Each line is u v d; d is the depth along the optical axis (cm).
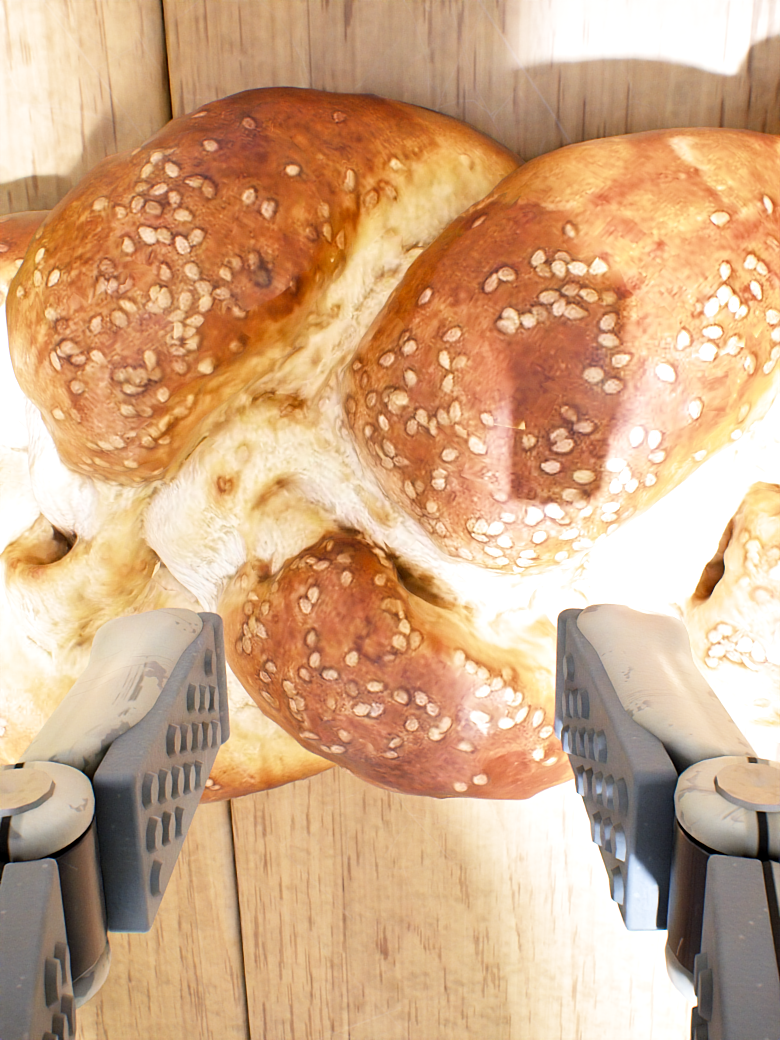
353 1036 30.3
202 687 11.0
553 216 15.8
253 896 29.0
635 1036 28.6
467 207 18.5
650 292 15.3
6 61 22.0
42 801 8.1
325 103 17.9
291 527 18.4
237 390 17.9
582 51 20.2
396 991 29.4
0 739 21.4
